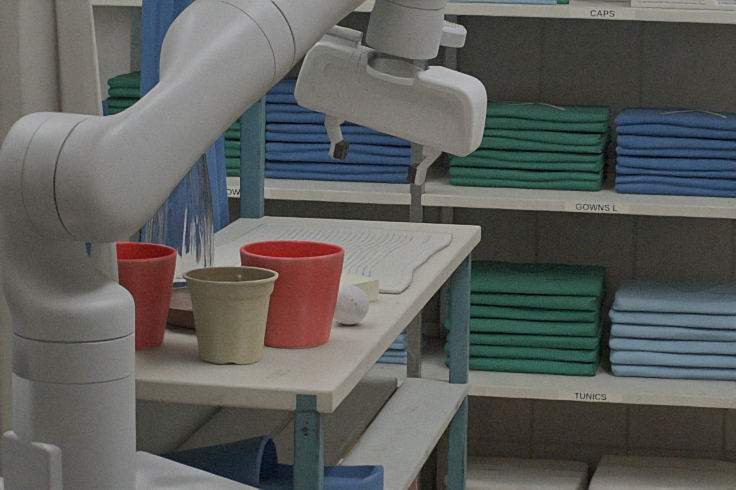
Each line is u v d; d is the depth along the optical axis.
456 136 2.207
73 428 1.545
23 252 1.555
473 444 4.586
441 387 3.020
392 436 2.738
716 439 4.509
